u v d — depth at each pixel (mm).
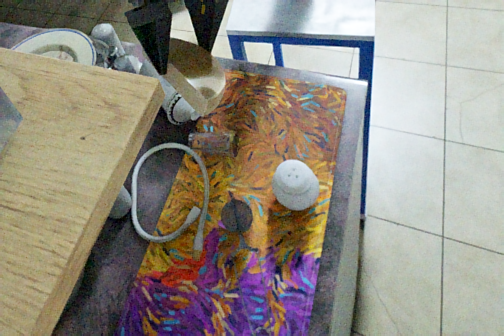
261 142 736
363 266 1337
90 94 313
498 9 1848
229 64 877
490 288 1221
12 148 298
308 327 546
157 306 606
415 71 1751
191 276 621
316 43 915
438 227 1356
